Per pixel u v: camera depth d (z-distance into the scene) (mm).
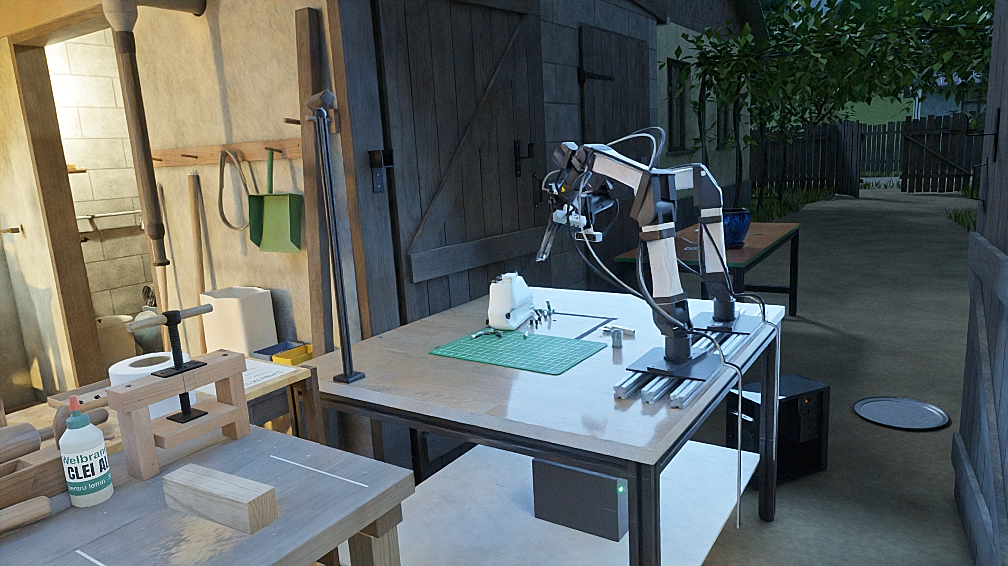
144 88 2829
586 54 3689
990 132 2101
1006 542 1656
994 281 1845
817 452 2721
